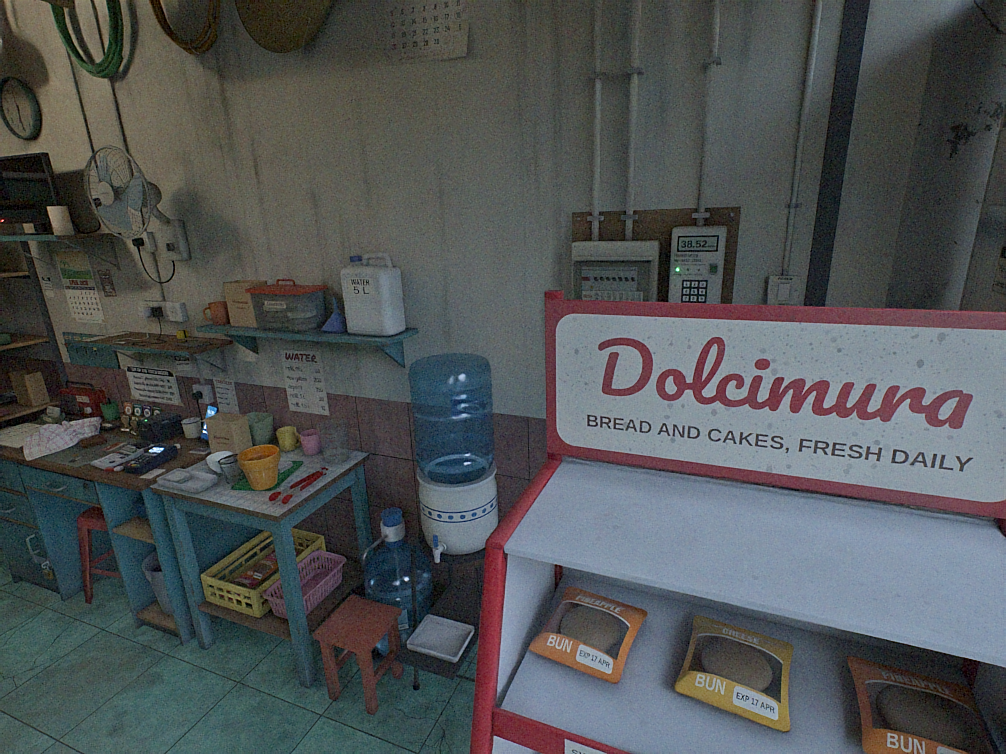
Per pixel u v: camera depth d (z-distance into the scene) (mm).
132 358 2634
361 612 2019
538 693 608
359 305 1872
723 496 647
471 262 1845
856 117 1338
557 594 760
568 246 1702
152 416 2501
